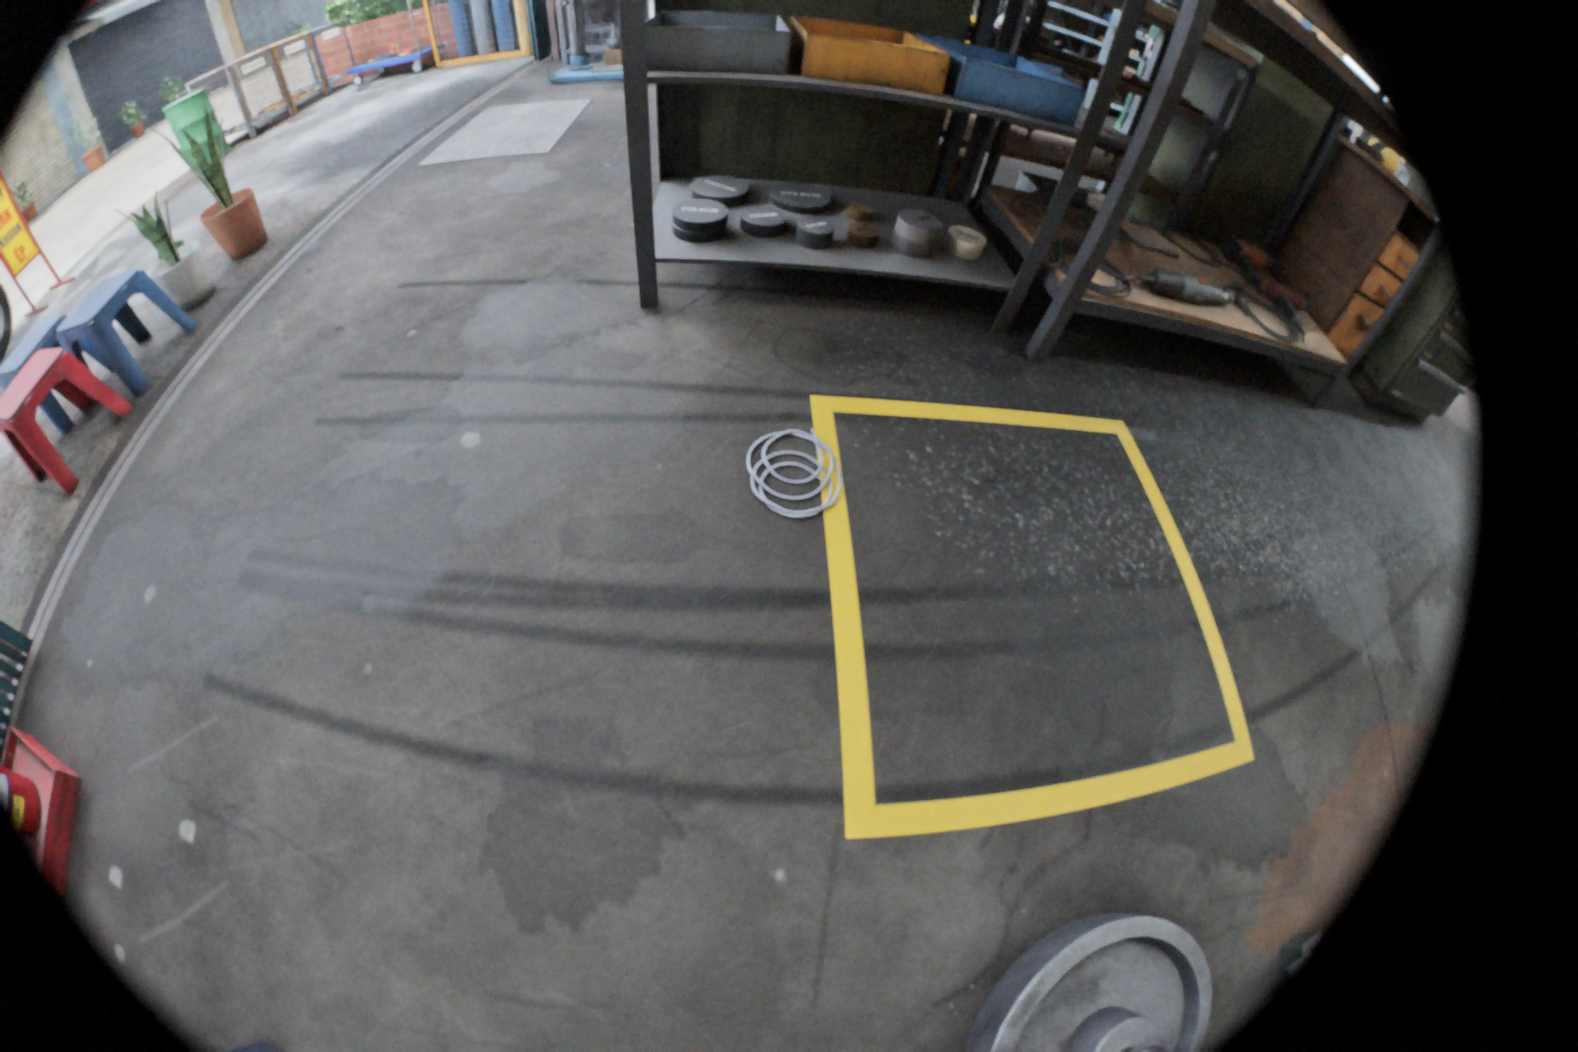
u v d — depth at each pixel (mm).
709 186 1136
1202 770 493
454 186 1532
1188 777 492
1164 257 1023
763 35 669
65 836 330
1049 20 2909
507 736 559
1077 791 505
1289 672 558
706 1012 380
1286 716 514
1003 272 1006
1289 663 568
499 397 903
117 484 757
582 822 505
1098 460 838
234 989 305
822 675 615
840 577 698
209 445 828
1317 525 740
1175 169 1183
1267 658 580
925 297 1130
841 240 1044
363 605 651
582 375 938
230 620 615
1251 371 1063
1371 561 671
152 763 462
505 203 1419
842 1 904
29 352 702
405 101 2519
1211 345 1118
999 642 636
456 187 1525
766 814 515
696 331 1021
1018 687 596
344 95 3001
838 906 450
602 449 831
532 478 793
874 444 848
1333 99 558
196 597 631
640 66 680
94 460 797
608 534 736
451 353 980
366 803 492
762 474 806
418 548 711
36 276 1748
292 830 456
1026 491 792
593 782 533
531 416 874
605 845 490
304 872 427
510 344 995
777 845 494
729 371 949
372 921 408
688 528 744
